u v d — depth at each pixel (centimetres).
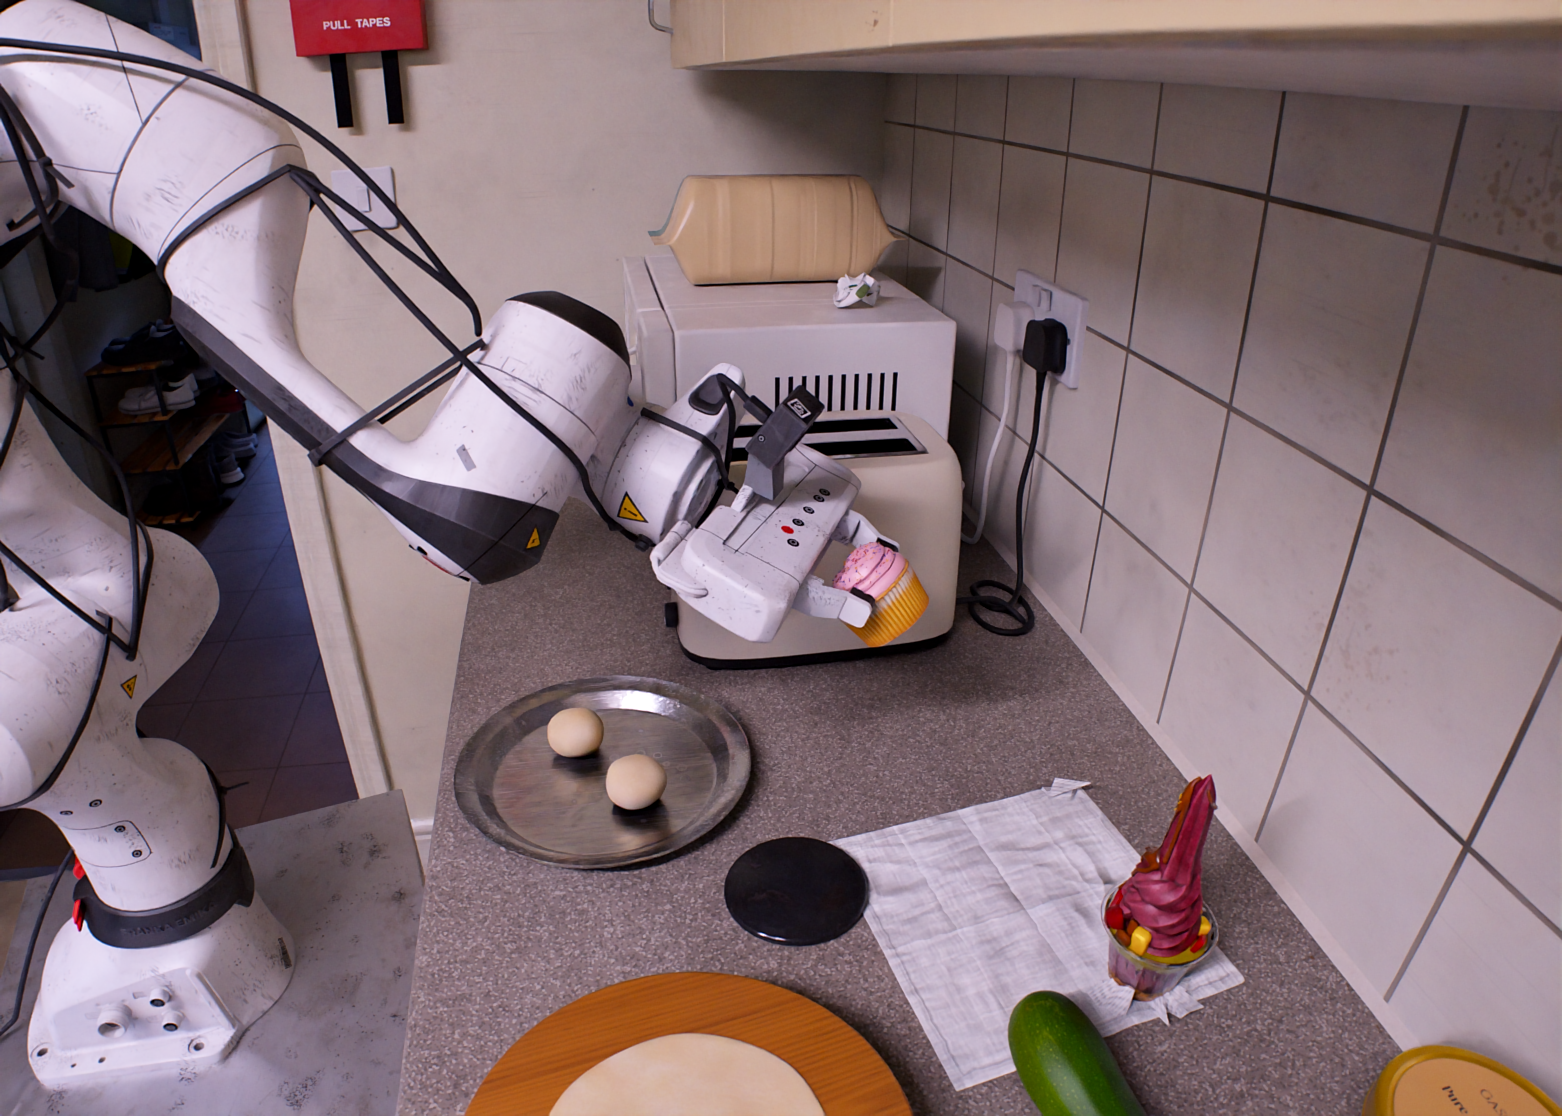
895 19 36.5
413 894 86.0
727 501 80.2
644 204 136.4
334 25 113.3
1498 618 45.0
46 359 275.1
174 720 224.7
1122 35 21.4
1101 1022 54.4
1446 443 47.5
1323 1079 50.0
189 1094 66.2
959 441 120.7
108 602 59.1
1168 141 69.8
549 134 129.3
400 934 81.7
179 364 322.5
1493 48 13.7
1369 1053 51.3
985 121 102.6
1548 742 42.3
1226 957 58.3
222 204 46.9
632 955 59.4
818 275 112.5
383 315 136.2
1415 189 47.4
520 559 55.8
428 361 140.7
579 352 55.4
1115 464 83.6
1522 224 41.2
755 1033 50.0
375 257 132.2
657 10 124.2
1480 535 45.8
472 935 60.4
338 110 120.0
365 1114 66.0
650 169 134.2
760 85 131.5
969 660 89.8
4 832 186.7
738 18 70.8
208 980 68.2
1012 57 36.9
